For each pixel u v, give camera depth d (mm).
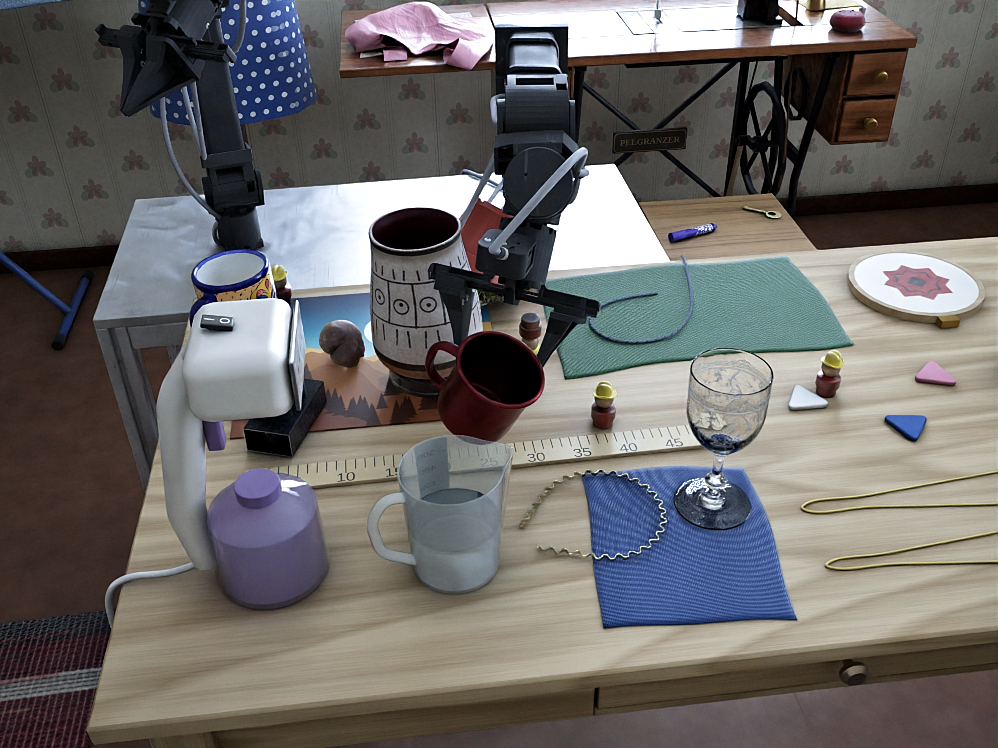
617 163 2679
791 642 836
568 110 929
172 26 1000
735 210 2212
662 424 1076
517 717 910
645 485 990
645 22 2326
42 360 2567
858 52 2225
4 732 1664
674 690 912
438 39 2217
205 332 754
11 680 1749
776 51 2183
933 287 1278
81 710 1697
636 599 875
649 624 852
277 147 2835
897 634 841
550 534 943
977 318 1237
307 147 2846
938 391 1116
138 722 783
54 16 2560
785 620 855
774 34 2237
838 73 2282
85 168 2802
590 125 2912
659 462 1025
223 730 869
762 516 956
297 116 2790
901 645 842
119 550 2011
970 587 882
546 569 907
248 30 2235
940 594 876
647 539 935
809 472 1009
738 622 854
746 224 2156
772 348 1188
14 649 1804
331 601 880
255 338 746
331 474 1010
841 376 1142
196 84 1331
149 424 1433
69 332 2673
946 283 1286
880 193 3148
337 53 2702
